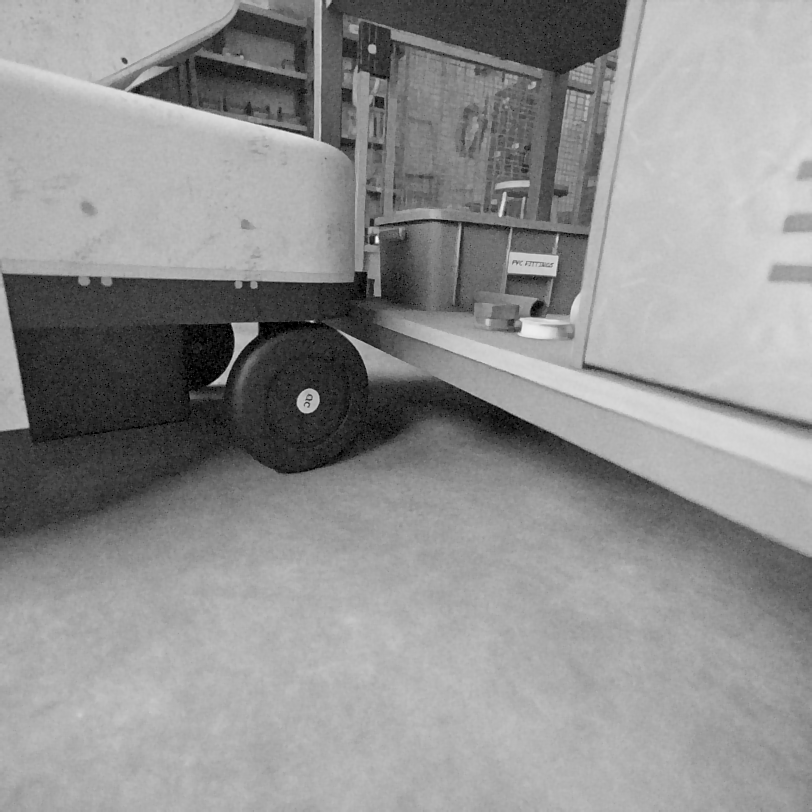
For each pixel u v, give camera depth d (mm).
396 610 382
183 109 427
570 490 615
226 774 254
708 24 259
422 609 386
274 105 4221
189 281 460
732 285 255
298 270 523
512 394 420
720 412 258
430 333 538
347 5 803
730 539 520
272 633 351
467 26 845
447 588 413
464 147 4441
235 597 385
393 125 2087
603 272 331
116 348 551
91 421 554
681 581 441
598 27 824
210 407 856
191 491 552
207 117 438
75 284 405
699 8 262
